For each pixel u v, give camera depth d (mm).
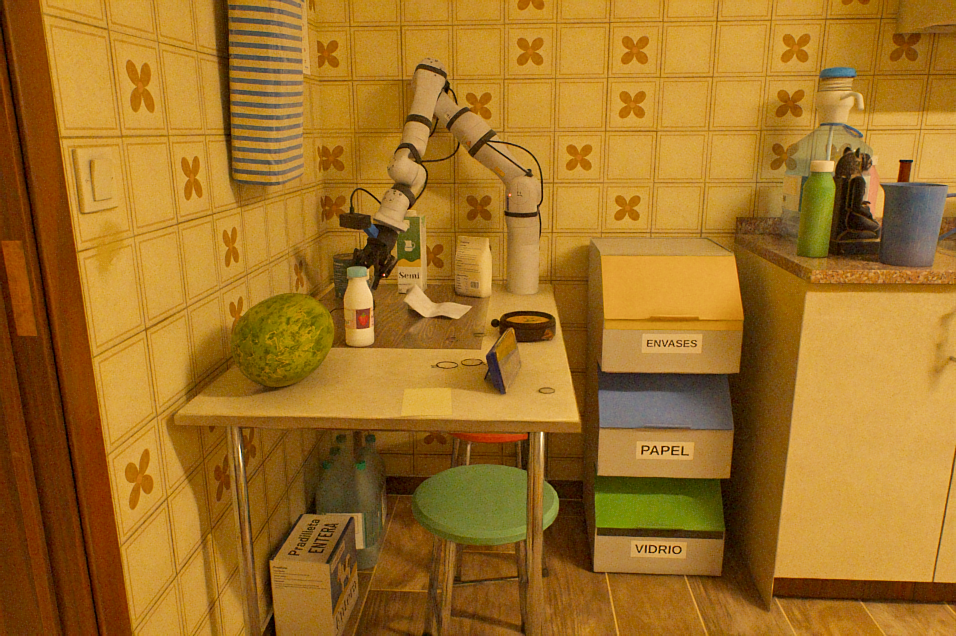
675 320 1839
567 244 2242
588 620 1848
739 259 2154
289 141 1528
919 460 1742
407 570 2063
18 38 846
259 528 1697
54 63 932
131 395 1127
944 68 2050
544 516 1474
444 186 2220
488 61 2120
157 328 1206
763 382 1934
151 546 1193
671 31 2069
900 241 1650
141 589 1163
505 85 2134
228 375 1408
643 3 2055
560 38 2092
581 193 2200
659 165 2165
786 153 2135
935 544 1794
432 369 1436
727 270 1887
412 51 2126
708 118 2123
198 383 1363
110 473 1070
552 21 2082
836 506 1785
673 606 1901
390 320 1803
